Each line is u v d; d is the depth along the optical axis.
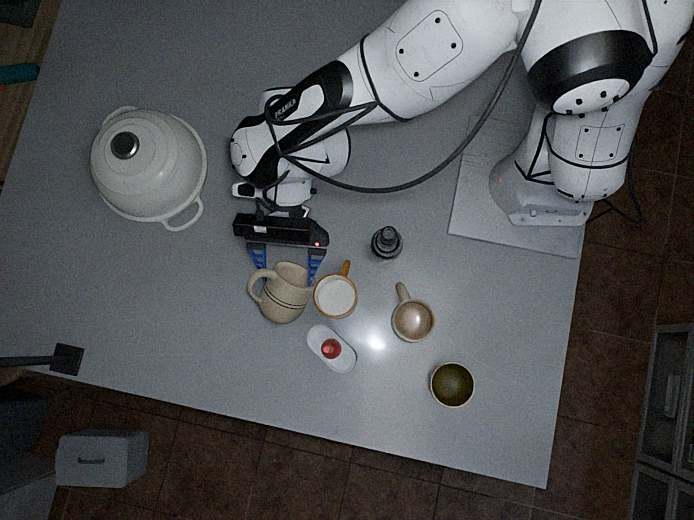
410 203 1.158
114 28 1.257
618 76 0.468
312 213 1.164
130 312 1.148
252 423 1.980
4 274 1.175
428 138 1.179
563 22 0.472
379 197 1.163
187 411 1.998
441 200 1.155
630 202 2.044
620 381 1.943
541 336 1.101
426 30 0.507
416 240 1.144
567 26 0.470
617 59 0.459
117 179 1.050
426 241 1.143
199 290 1.149
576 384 1.948
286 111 0.643
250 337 1.128
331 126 0.624
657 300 1.983
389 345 1.112
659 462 1.749
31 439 1.944
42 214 1.193
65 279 1.167
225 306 1.141
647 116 2.094
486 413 1.082
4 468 1.790
